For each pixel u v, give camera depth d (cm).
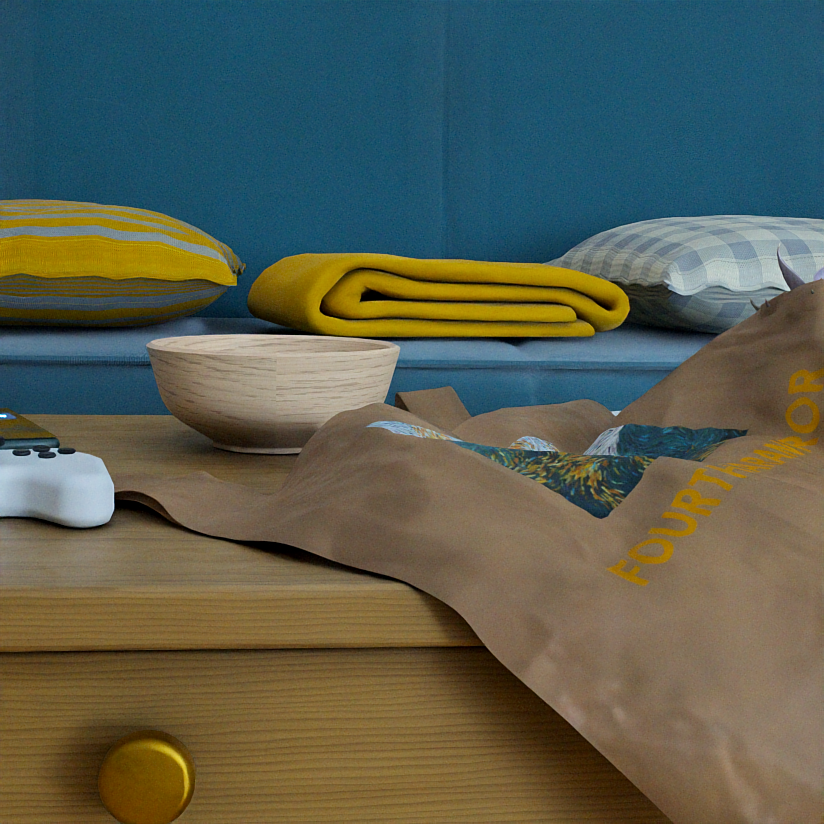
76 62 194.3
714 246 153.8
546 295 150.6
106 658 53.0
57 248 145.2
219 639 51.8
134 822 50.9
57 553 56.4
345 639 52.3
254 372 78.5
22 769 53.2
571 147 202.2
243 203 197.1
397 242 200.2
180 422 96.2
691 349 148.2
